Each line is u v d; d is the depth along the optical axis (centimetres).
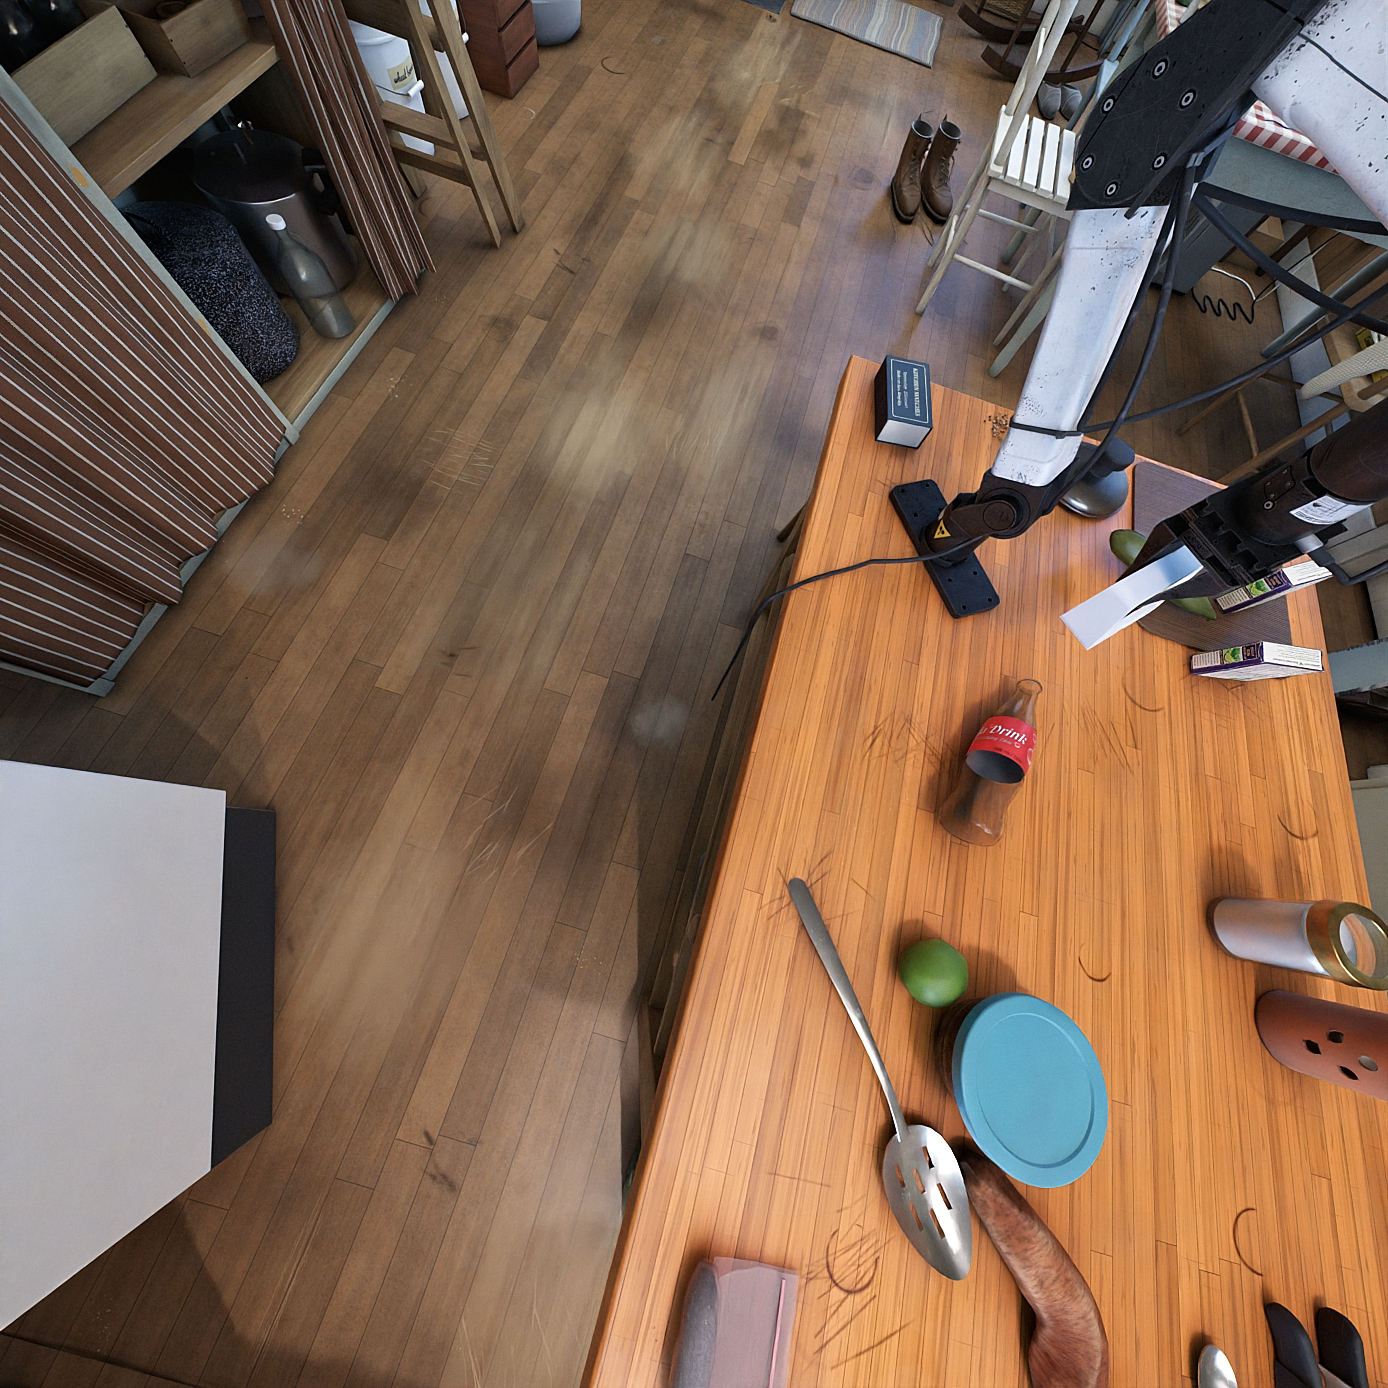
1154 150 28.8
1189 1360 39.7
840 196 213.5
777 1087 41.8
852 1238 39.3
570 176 194.2
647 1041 83.7
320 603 128.3
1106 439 38.2
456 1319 90.4
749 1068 42.0
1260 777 57.8
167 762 112.3
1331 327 31.7
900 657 56.5
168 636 120.9
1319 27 23.7
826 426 170.8
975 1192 39.4
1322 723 61.5
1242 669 56.8
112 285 93.8
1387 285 29.6
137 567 108.6
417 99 172.1
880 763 52.1
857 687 54.6
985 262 212.4
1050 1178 36.7
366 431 146.2
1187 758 57.3
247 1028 93.7
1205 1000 48.9
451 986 106.2
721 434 163.6
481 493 144.7
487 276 171.8
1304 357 213.3
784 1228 39.0
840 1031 43.8
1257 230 226.6
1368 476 31.3
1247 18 24.3
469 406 153.8
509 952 109.5
